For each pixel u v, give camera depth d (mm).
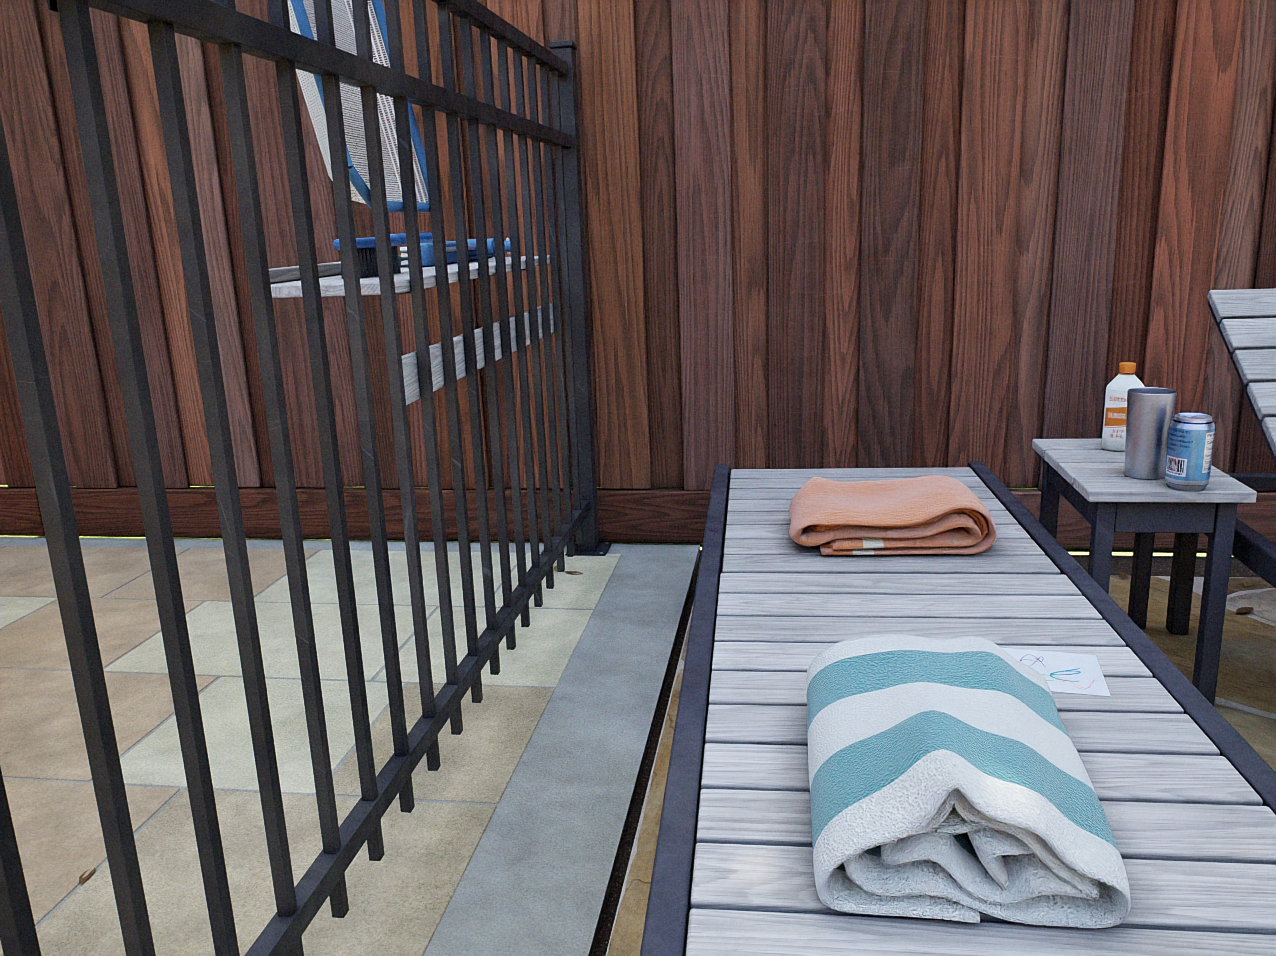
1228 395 2465
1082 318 2458
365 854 1428
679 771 1057
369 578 2571
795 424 2634
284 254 2728
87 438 2964
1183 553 2010
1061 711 1161
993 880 833
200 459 2941
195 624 2308
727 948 798
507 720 1801
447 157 2597
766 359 2616
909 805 816
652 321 2638
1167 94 2324
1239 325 1889
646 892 1330
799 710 1177
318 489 2891
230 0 963
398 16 1376
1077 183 2383
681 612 2270
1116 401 1906
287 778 1638
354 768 1659
